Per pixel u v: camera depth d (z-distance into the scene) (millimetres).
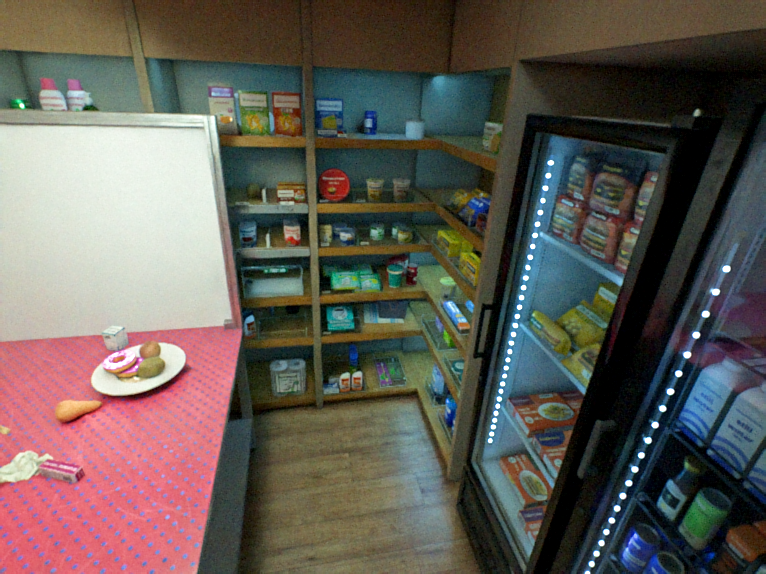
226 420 1338
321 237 2034
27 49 1440
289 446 2169
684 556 822
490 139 1609
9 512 1010
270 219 2277
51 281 1595
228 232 1617
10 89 1694
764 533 742
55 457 1162
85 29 1447
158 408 1353
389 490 1953
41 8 1399
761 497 693
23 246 1519
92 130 1404
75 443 1210
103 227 1548
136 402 1374
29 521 992
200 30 1511
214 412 1346
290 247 1982
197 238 1641
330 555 1669
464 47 1563
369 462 2096
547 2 1042
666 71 1295
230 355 1634
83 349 1632
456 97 2152
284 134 1757
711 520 791
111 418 1305
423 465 2092
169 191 1542
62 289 1617
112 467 1140
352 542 1721
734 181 628
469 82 2132
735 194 634
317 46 1606
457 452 1916
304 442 2198
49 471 1089
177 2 1463
